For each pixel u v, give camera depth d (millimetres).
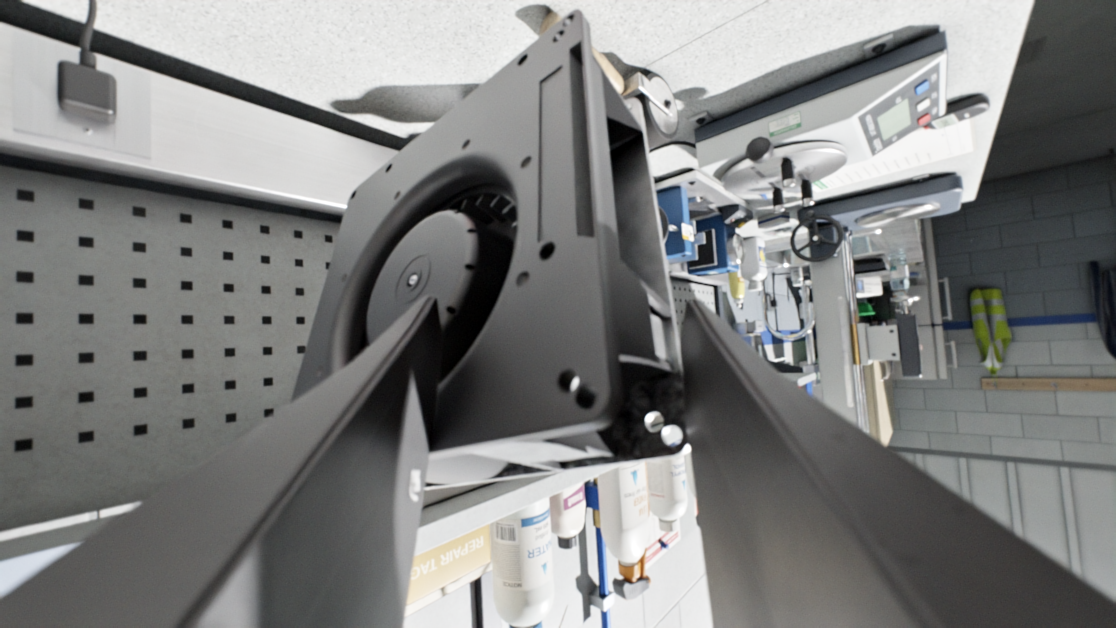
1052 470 3542
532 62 127
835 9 459
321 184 540
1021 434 3638
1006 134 2864
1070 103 2499
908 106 569
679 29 475
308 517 50
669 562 1281
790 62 545
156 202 464
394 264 135
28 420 388
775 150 614
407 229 154
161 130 430
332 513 55
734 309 1869
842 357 1170
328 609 55
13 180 392
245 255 521
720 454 74
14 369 384
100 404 421
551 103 113
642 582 665
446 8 428
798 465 52
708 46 506
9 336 383
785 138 598
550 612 854
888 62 524
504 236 131
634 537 637
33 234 398
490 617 728
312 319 571
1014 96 2385
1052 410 3523
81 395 412
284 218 556
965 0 457
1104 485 3363
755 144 595
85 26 378
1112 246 3320
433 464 106
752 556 64
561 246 89
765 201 1104
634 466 648
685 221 892
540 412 76
